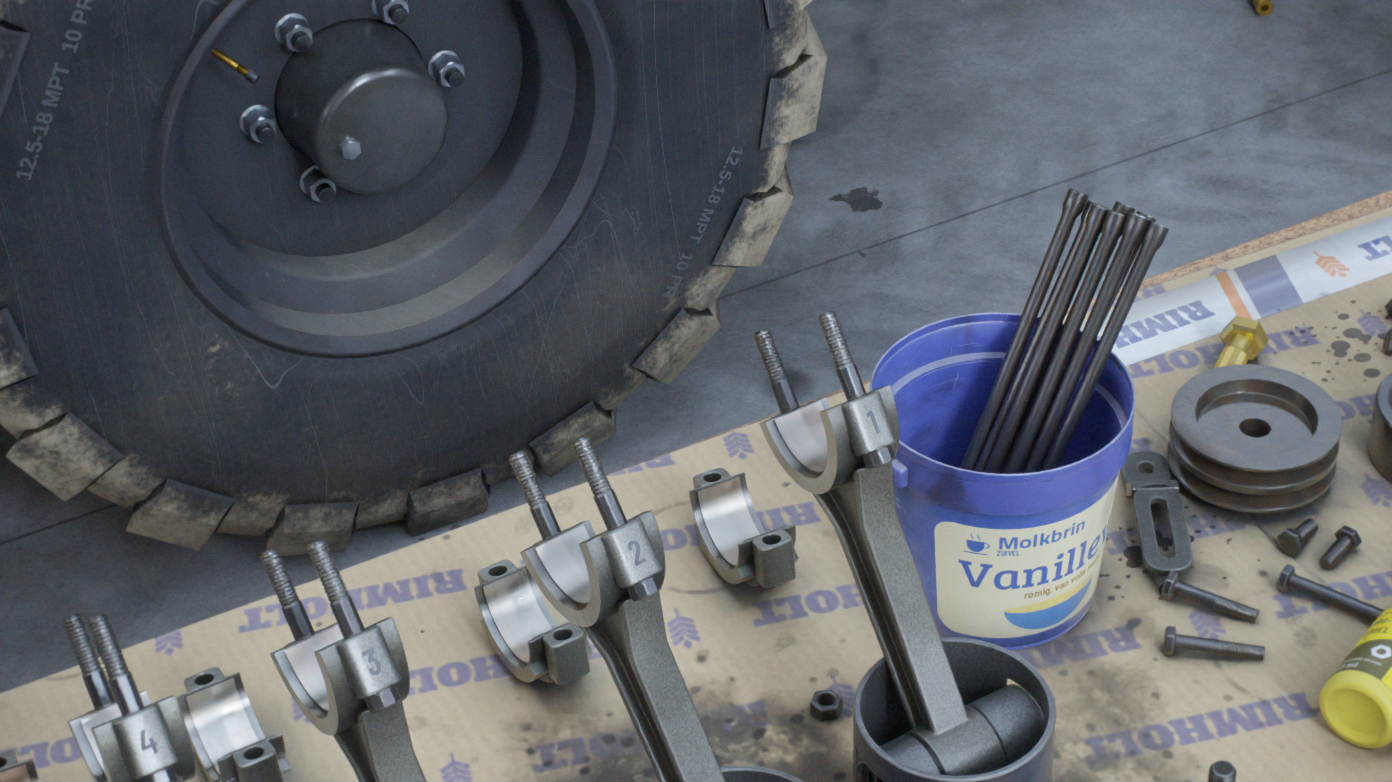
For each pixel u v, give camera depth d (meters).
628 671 1.054
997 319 1.263
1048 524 1.187
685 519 1.338
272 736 1.157
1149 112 3.314
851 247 3.089
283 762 1.170
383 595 1.299
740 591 1.291
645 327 2.648
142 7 2.164
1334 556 1.283
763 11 2.495
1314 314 1.463
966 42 3.481
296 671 1.017
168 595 2.624
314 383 2.492
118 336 2.338
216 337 2.408
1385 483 1.338
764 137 2.579
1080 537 1.207
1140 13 3.527
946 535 1.200
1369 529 1.309
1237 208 3.124
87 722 0.991
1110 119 3.304
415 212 2.605
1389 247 1.514
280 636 1.277
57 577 2.654
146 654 1.271
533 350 2.598
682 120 2.525
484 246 2.589
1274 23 3.490
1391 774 1.170
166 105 2.257
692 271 2.637
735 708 1.222
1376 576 1.280
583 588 1.055
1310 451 1.303
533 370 2.609
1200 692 1.218
